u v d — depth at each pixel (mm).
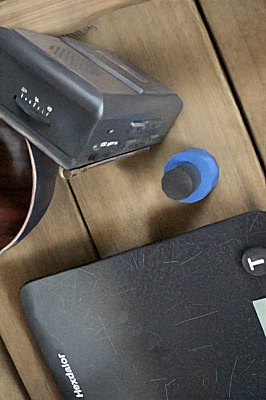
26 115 171
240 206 263
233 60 246
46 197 249
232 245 252
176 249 267
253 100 246
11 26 259
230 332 265
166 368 290
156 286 279
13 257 347
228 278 258
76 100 160
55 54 173
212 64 251
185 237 263
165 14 255
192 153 245
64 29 247
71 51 195
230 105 252
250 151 254
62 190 313
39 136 170
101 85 169
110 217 302
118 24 268
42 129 169
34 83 166
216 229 254
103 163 205
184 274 269
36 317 327
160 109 222
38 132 170
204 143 264
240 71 246
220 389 277
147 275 280
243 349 264
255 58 241
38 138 171
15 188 308
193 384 284
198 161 245
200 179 244
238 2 237
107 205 300
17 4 254
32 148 228
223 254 256
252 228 245
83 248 317
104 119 164
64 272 307
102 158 194
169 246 269
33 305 326
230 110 253
